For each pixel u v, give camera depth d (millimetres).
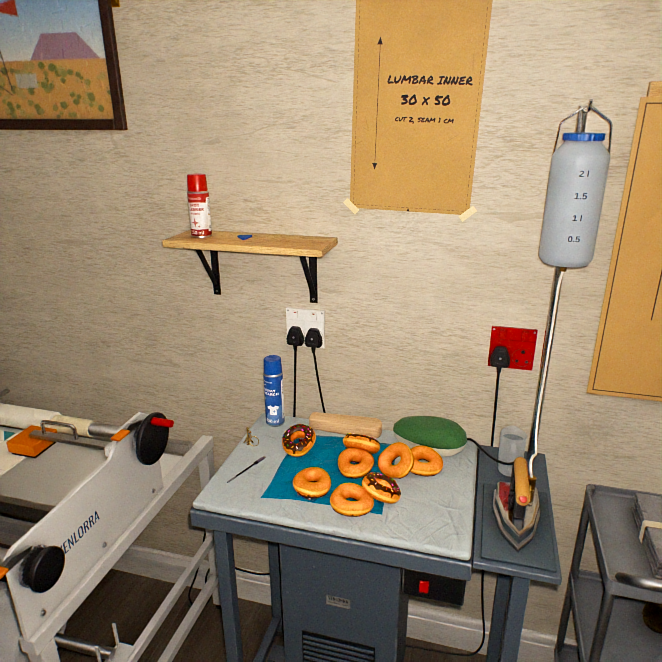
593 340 1485
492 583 1855
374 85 1403
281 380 1653
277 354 1760
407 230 1512
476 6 1285
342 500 1309
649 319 1363
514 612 1282
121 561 2292
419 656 1947
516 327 1528
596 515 1497
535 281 1471
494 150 1384
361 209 1525
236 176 1587
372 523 1297
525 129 1350
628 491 1563
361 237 1553
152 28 1501
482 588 1843
